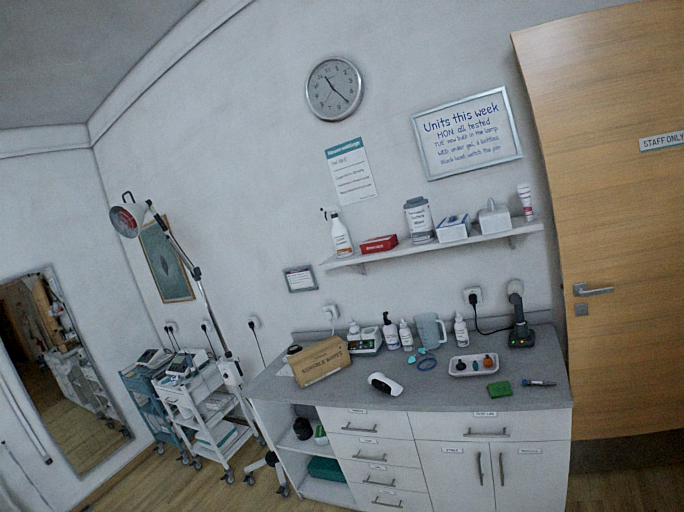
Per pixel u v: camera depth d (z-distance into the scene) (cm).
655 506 94.1
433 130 134.0
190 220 218.8
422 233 132.1
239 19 156.3
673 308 96.5
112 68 190.7
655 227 93.6
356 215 163.0
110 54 174.0
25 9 99.7
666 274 95.4
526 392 98.9
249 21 154.3
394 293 167.0
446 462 117.6
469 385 113.7
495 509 114.6
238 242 204.0
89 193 250.5
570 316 117.3
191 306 249.0
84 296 235.4
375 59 135.1
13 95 155.4
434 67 125.9
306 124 159.5
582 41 87.3
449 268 150.4
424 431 117.3
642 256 98.5
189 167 204.4
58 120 220.1
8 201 187.8
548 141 103.6
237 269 211.8
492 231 115.6
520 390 101.0
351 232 167.1
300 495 177.5
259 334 221.9
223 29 162.4
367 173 153.6
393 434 124.6
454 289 152.3
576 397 124.4
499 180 129.1
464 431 109.5
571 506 118.0
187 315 255.7
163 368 229.2
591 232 105.5
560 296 130.9
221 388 268.0
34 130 207.7
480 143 127.3
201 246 221.4
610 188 98.1
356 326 165.7
